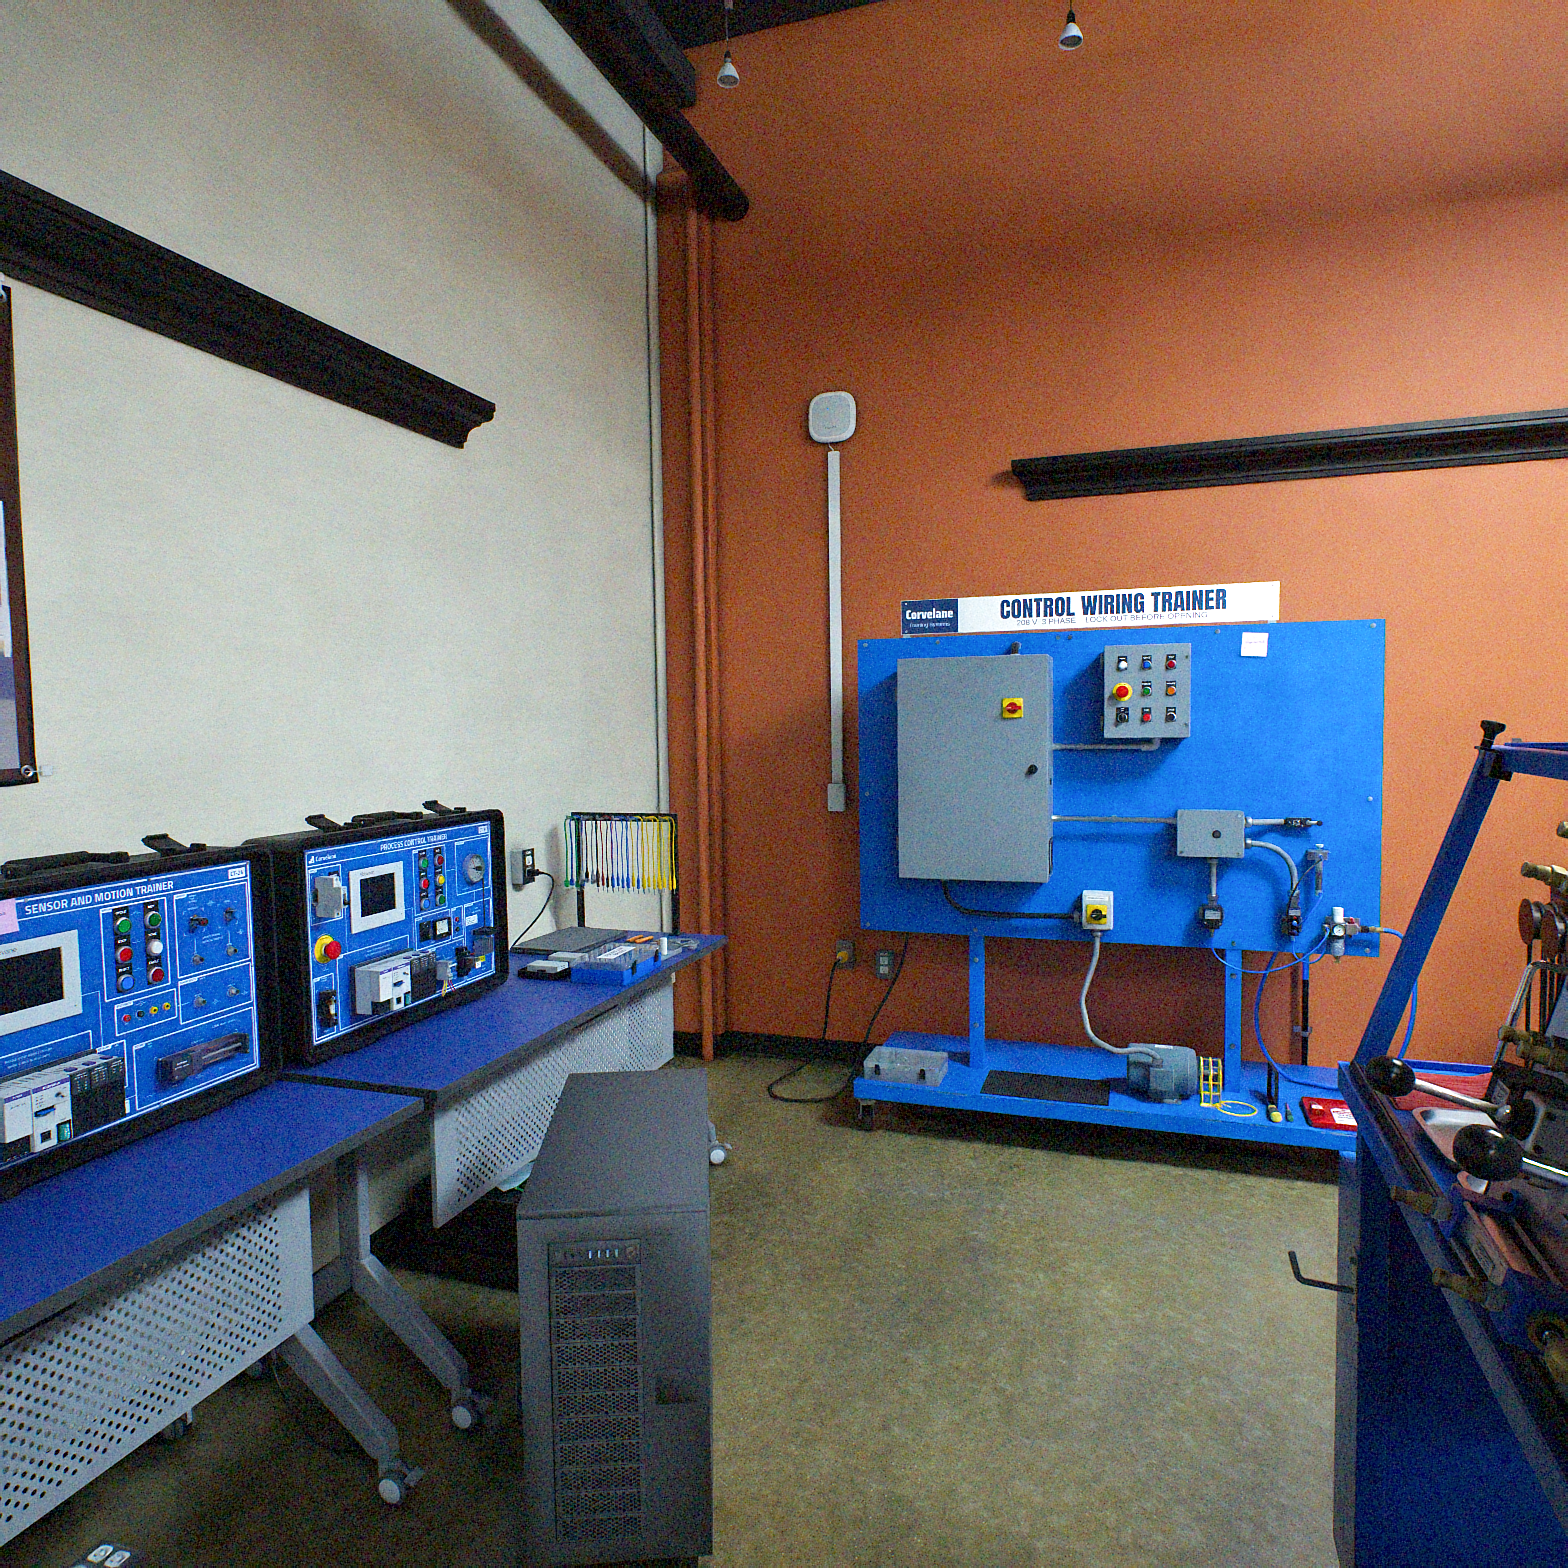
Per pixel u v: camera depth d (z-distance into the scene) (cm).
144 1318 161.0
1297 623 337.1
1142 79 383.6
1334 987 380.6
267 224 246.9
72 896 172.6
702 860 446.5
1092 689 359.1
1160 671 338.4
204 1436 217.4
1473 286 353.8
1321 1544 184.9
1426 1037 371.9
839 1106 396.2
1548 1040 89.1
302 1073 218.0
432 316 303.9
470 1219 275.4
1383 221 361.3
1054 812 365.7
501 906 285.7
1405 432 355.4
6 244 188.1
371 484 280.4
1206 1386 228.6
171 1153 178.0
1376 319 363.7
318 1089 208.1
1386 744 370.5
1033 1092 354.2
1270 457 372.1
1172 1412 220.3
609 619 404.8
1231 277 377.8
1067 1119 343.9
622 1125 206.0
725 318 442.0
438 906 261.7
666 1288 173.0
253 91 242.9
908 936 391.5
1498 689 358.4
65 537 201.2
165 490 221.6
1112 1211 309.5
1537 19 343.5
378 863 241.2
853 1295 266.7
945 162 408.4
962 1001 426.1
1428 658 364.7
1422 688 365.8
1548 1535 146.1
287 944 218.5
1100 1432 214.5
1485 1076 153.9
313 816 233.2
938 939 427.8
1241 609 342.7
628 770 420.2
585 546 387.3
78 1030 173.6
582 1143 197.5
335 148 267.4
